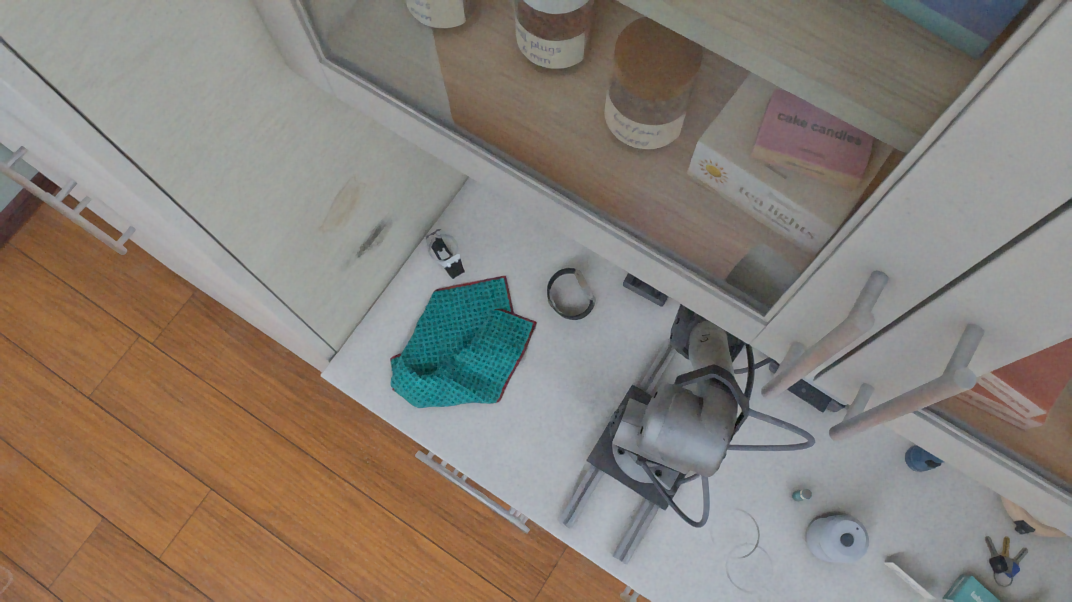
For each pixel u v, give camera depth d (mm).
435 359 1230
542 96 726
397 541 1982
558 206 653
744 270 671
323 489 2023
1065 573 1135
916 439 630
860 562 1143
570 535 1159
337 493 2020
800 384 1196
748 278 669
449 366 1209
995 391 596
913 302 459
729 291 624
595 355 1242
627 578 1140
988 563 1141
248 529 1995
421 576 1956
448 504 2008
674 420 701
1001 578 1134
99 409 2094
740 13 417
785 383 560
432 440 1204
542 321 1260
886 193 397
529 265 1290
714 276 629
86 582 1960
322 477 2033
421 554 1972
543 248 1299
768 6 418
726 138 643
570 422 1210
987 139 322
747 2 419
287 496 2019
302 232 951
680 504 1171
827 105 414
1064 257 354
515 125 717
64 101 560
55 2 511
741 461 1189
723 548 1151
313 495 2019
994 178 338
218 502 2016
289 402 2094
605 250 675
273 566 1967
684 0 420
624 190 695
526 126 716
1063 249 350
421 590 1946
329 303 1129
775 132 622
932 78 403
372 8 758
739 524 1161
